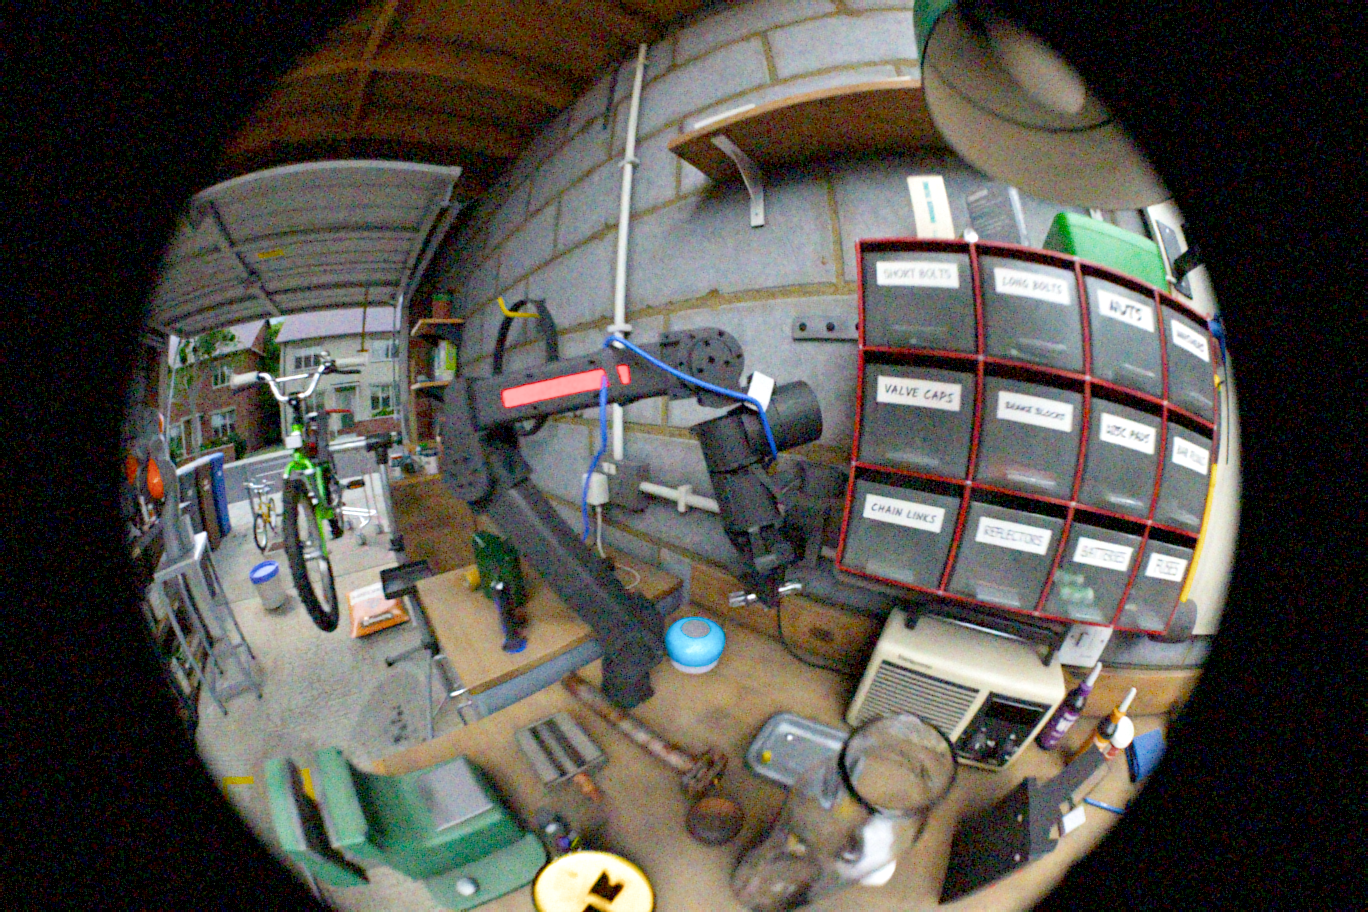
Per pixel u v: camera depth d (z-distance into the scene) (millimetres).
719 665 462
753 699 392
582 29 403
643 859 174
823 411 442
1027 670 186
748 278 475
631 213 602
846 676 414
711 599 595
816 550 440
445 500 1454
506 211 1003
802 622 481
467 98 592
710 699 395
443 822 123
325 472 851
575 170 705
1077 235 100
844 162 330
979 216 206
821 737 309
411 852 80
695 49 390
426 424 2124
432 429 2150
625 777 272
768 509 321
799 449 474
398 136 549
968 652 245
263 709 430
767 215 430
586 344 751
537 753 268
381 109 408
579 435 818
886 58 196
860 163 317
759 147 351
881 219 328
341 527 1003
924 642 278
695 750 314
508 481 309
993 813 95
